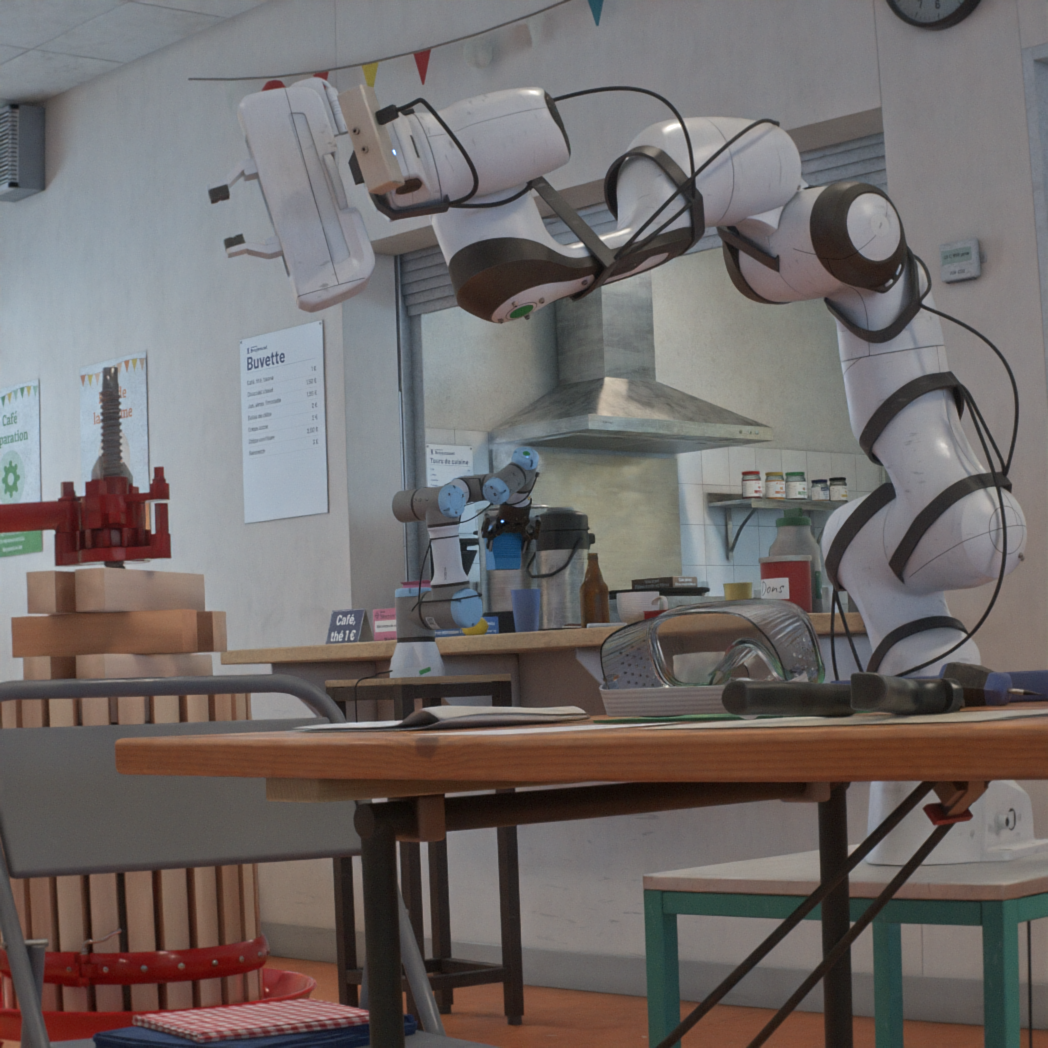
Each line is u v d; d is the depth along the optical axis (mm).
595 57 5793
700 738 1229
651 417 7683
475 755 1364
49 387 7791
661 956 2322
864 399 2325
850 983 1911
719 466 8588
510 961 5206
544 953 5858
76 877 3078
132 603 3211
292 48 6773
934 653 2300
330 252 1986
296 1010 2159
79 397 7638
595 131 5789
